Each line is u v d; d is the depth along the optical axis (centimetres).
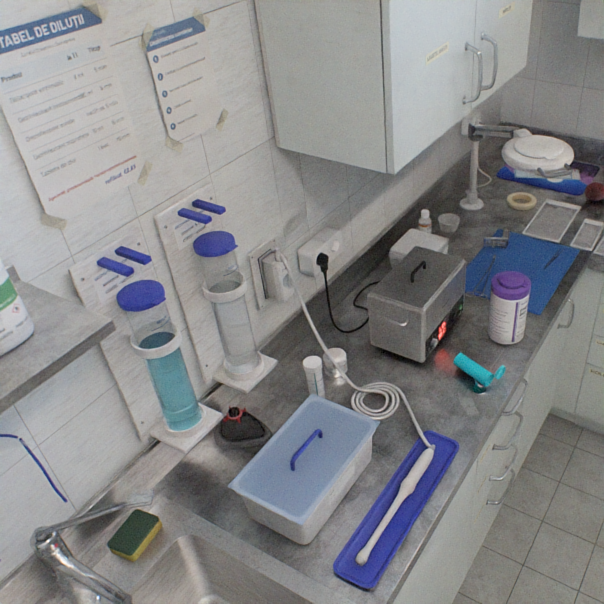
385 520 134.5
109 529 136.6
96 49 102.7
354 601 123.8
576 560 225.8
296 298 178.6
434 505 140.2
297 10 125.8
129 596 106.8
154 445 142.0
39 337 91.3
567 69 253.6
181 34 116.5
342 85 130.6
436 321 172.8
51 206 104.0
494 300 173.6
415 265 177.4
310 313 183.0
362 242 202.8
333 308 194.0
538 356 206.4
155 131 119.0
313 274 172.9
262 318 167.1
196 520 138.2
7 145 95.8
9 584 117.6
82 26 99.6
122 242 117.9
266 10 129.4
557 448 264.6
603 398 250.1
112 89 107.4
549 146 179.2
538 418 245.2
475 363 168.7
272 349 171.3
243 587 138.3
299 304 180.9
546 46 252.6
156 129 119.0
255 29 133.8
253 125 142.0
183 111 122.2
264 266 156.1
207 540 134.4
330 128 138.5
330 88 132.5
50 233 106.3
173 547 134.6
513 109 274.4
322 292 185.4
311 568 129.3
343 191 183.6
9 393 83.0
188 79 121.0
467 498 176.1
